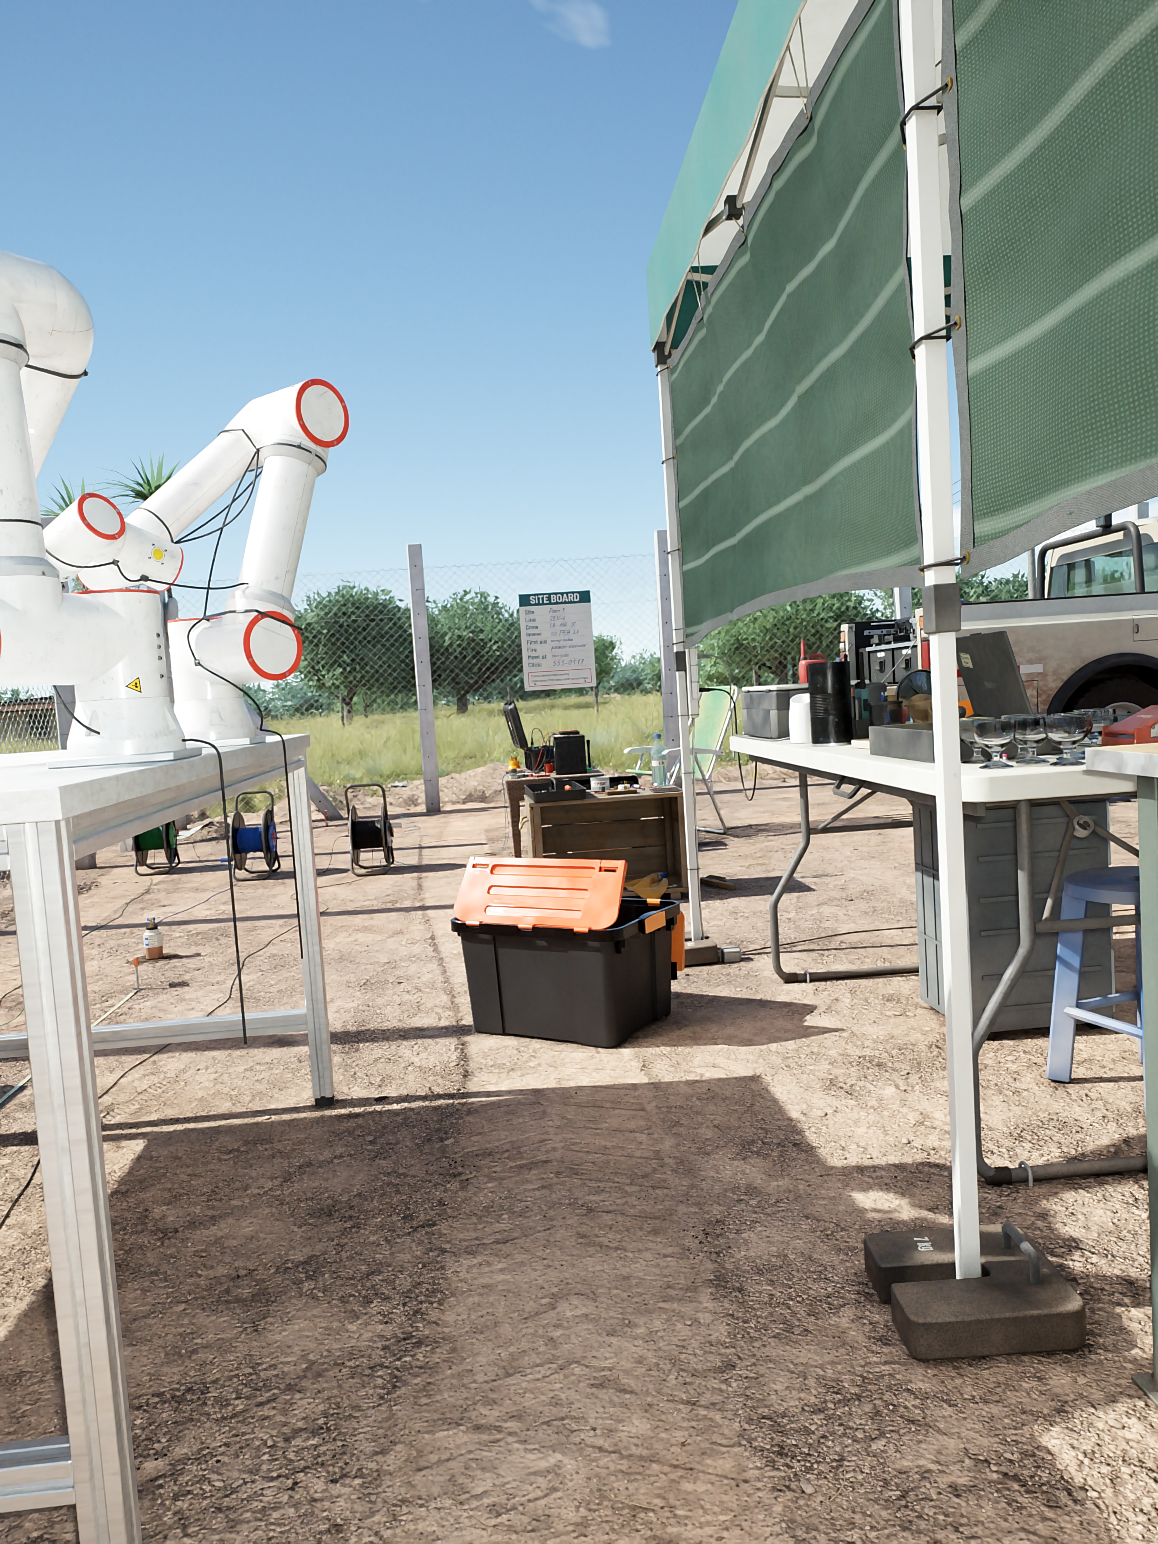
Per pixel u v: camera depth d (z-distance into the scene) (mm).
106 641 1457
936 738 1574
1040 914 2787
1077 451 1193
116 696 1485
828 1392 1466
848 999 3235
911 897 4631
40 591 1386
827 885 5019
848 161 1852
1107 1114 2300
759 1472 1326
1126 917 1999
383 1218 2047
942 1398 1439
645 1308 1693
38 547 1406
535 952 3005
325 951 4335
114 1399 1084
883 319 1766
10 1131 2616
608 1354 1582
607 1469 1348
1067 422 1205
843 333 2003
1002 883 2773
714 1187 2085
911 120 1503
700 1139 2309
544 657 9613
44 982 1056
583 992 2939
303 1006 3551
